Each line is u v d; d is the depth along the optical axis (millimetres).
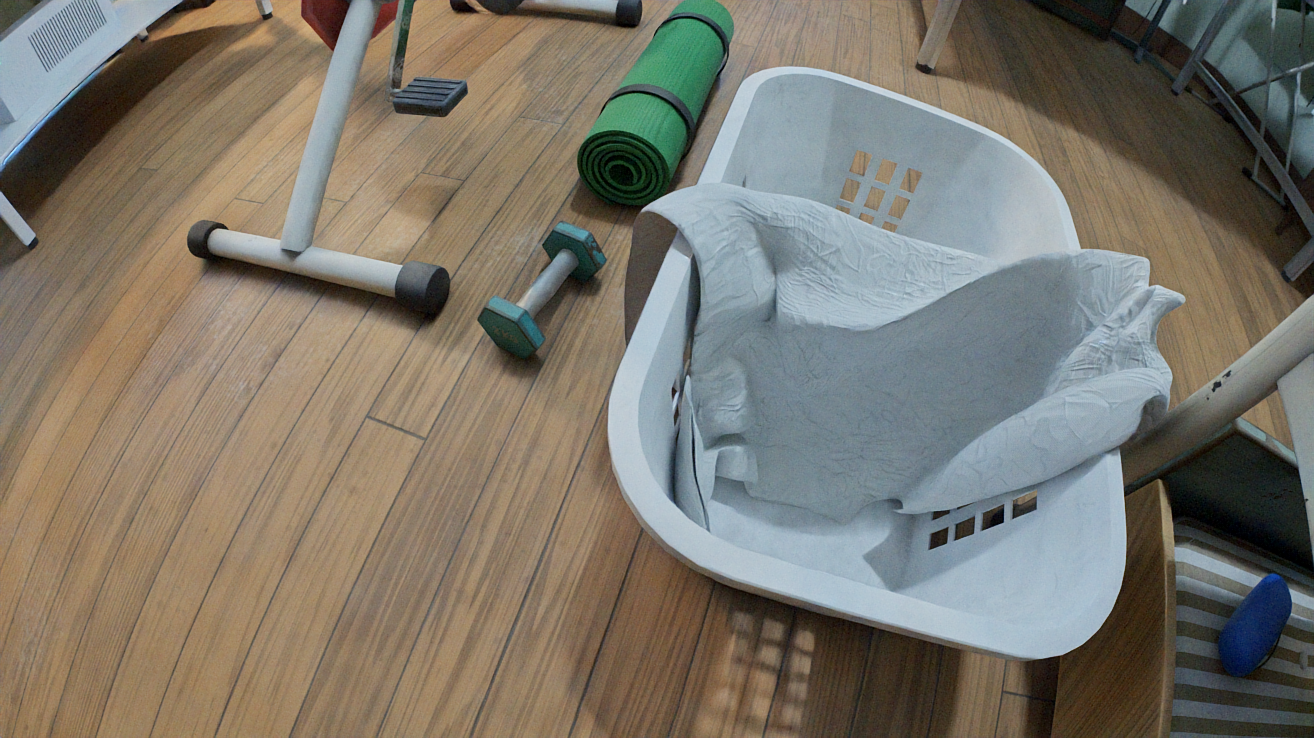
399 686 479
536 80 972
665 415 425
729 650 513
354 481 577
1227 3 1014
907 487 552
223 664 467
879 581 544
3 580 457
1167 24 1649
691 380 458
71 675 423
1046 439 360
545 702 483
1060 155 1001
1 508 506
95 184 866
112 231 781
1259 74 1300
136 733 411
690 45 810
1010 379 447
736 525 570
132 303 693
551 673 496
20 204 867
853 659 509
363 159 848
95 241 770
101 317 679
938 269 435
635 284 509
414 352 660
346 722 457
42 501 523
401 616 512
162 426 594
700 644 515
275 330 671
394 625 507
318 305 692
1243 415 683
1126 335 327
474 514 568
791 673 503
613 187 764
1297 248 1082
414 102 639
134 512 535
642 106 701
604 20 1121
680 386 459
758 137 570
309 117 923
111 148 937
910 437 544
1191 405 303
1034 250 493
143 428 590
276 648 483
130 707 424
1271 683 291
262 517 549
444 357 658
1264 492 324
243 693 456
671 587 541
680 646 514
